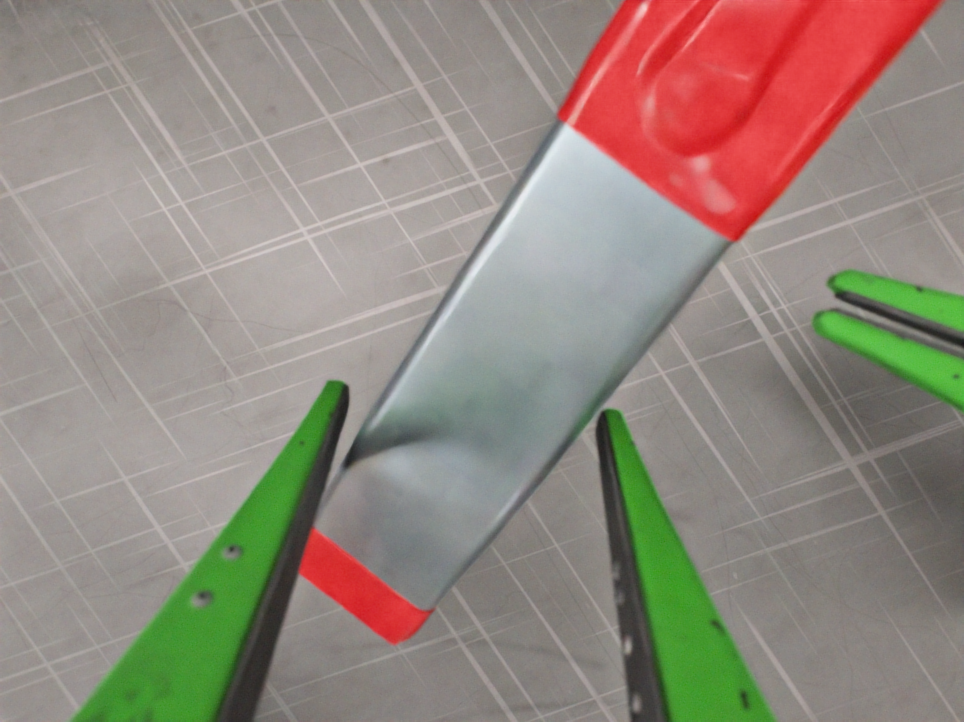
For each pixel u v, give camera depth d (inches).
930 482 9.78
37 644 9.71
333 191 9.59
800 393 9.73
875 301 5.17
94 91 9.52
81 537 9.68
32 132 9.52
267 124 9.55
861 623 9.83
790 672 9.83
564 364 4.59
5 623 9.70
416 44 9.54
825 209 9.66
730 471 9.75
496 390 4.77
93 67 9.51
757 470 9.75
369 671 9.77
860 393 9.74
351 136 9.57
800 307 9.70
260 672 3.97
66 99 9.51
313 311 9.63
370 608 6.10
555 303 4.50
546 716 9.81
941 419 9.76
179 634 3.77
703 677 3.85
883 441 9.76
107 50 9.50
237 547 4.30
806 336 9.71
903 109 9.64
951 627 9.84
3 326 9.59
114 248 9.58
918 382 5.21
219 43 9.52
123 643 9.72
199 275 9.60
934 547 9.81
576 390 4.62
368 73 9.55
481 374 4.77
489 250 4.52
